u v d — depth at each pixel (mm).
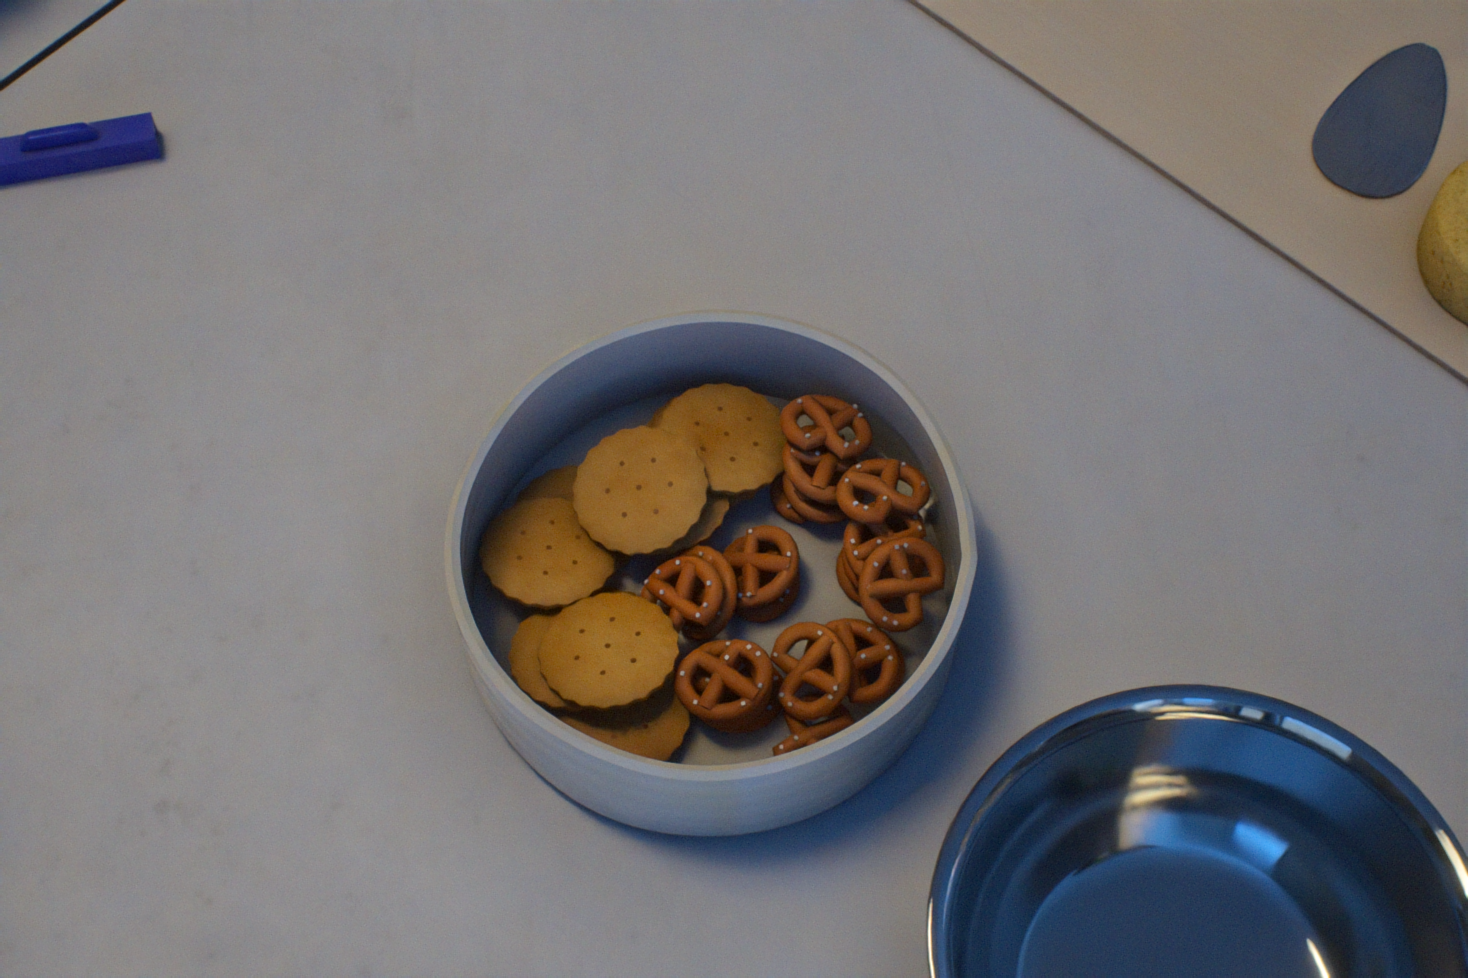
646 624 773
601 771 733
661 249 880
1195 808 761
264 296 868
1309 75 918
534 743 748
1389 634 806
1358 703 794
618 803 750
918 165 900
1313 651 803
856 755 739
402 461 835
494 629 795
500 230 883
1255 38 927
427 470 833
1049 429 844
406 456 836
